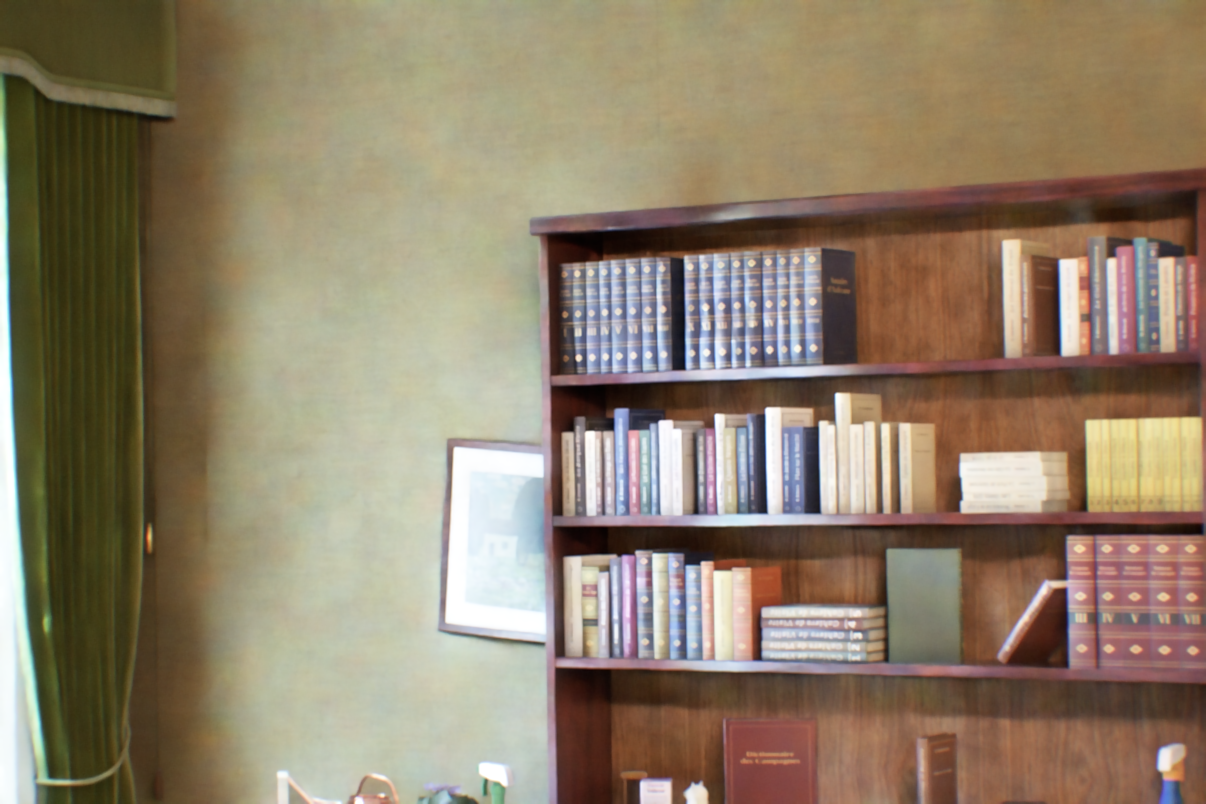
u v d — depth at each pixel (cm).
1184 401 568.3
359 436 680.1
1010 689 587.5
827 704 609.8
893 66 606.5
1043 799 583.4
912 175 603.8
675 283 611.4
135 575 699.0
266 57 696.3
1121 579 553.9
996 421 589.8
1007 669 564.2
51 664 670.8
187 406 708.4
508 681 656.8
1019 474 568.6
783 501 594.8
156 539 713.2
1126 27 578.8
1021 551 586.5
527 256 655.3
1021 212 585.1
